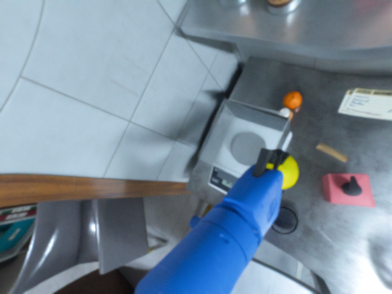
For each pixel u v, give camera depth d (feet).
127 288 6.082
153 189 2.592
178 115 2.407
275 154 1.011
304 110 2.287
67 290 5.425
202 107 2.771
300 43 1.053
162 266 0.629
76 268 7.395
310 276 4.365
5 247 8.270
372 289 1.855
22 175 1.310
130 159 2.065
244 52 2.698
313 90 2.282
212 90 2.799
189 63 2.187
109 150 1.806
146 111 1.969
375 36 0.932
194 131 2.864
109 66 1.487
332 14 1.017
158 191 2.710
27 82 1.160
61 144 1.436
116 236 4.354
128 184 2.165
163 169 2.627
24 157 1.293
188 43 2.048
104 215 4.249
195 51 2.184
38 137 1.301
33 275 4.774
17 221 8.004
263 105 2.503
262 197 0.834
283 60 2.450
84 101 1.444
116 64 1.524
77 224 5.385
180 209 5.998
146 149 2.197
